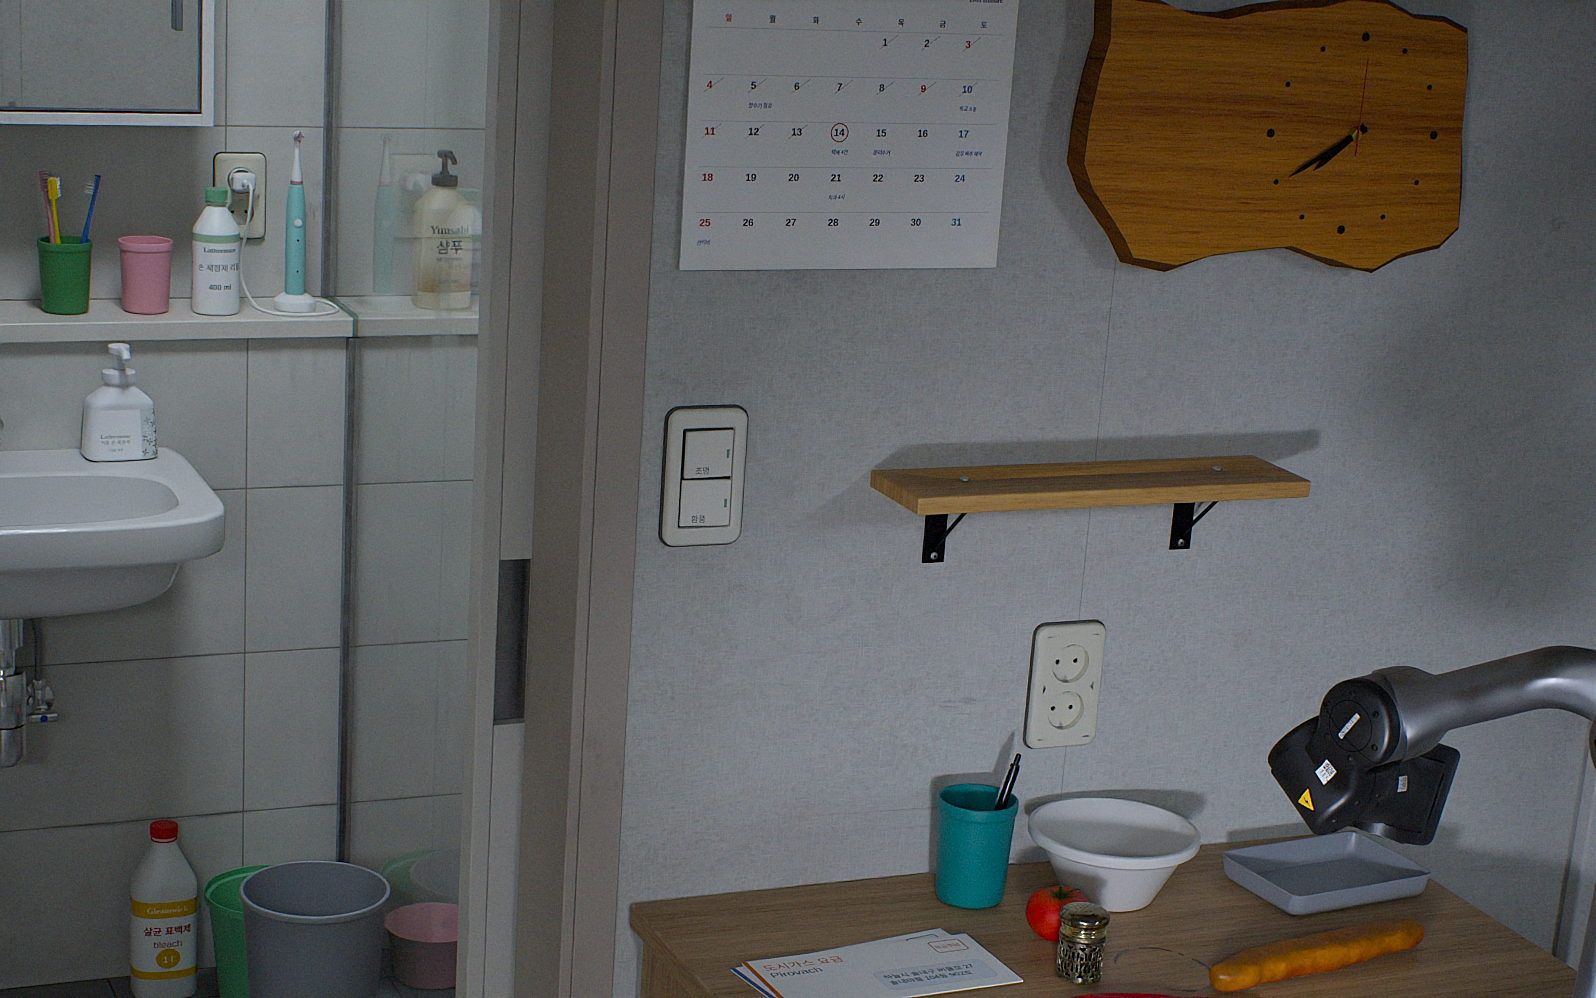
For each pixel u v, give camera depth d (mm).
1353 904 2645
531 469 2538
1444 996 2470
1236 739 2769
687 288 2396
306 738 4188
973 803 2623
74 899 4122
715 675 2520
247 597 4086
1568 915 2996
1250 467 2620
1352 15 2524
